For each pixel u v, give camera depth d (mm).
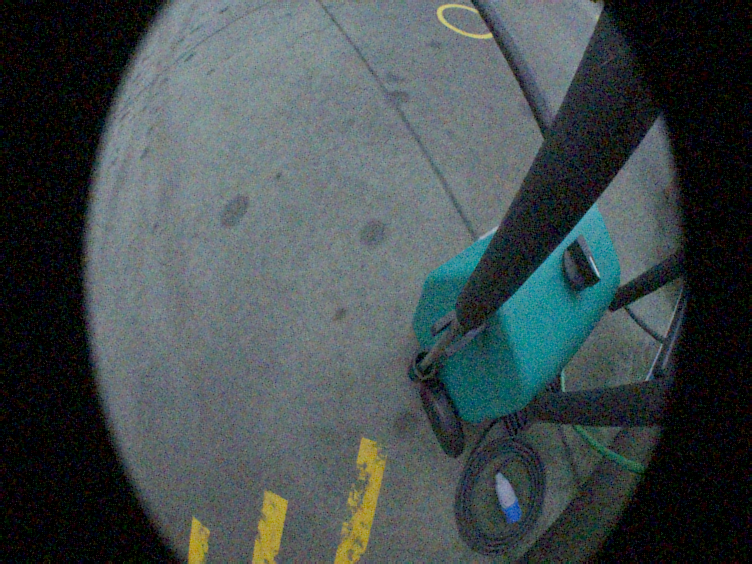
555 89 1121
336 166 899
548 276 267
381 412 660
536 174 97
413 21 1256
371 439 638
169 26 1605
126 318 709
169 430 603
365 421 652
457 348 271
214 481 572
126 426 581
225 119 1008
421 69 1090
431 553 536
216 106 1046
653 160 1039
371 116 979
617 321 726
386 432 644
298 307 744
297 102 1016
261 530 540
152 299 738
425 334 570
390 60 1110
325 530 555
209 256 792
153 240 815
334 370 692
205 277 768
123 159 993
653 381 102
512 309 255
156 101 1138
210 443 607
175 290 751
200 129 1000
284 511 564
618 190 921
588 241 284
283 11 1353
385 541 549
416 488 597
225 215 842
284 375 683
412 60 1113
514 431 664
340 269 781
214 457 595
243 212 844
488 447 617
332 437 637
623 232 848
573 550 390
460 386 453
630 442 508
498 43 103
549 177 88
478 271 175
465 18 1306
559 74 1182
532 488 571
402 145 931
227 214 843
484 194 871
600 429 614
